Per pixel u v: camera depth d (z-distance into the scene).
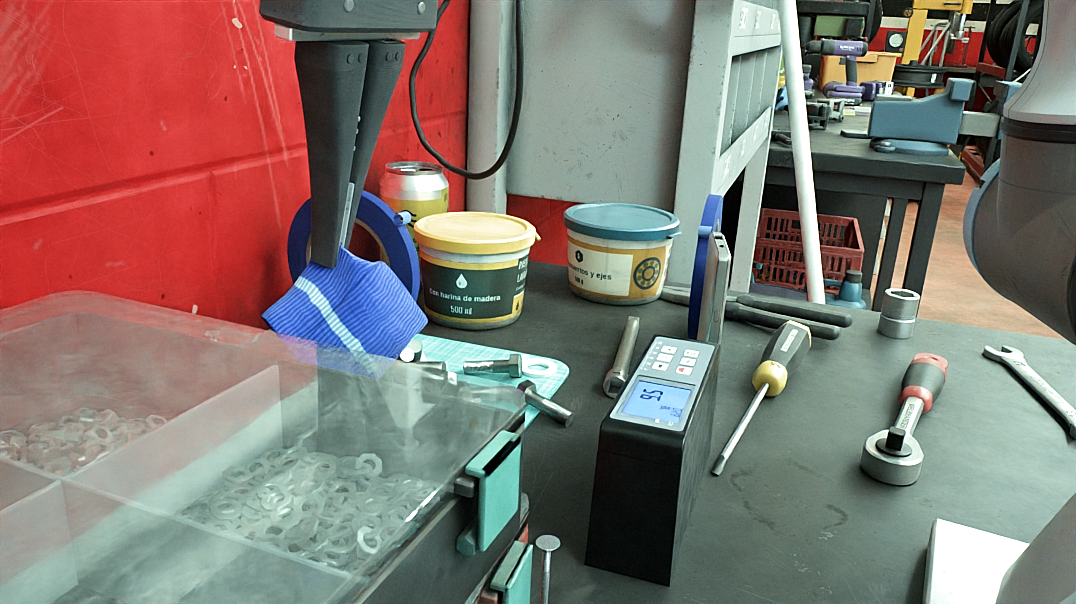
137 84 0.522
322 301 0.444
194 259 0.594
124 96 0.513
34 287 0.474
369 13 0.383
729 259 0.564
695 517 0.455
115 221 0.522
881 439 0.513
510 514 0.286
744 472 0.503
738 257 1.815
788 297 2.232
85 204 0.498
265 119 0.645
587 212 0.810
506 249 0.677
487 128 0.994
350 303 0.439
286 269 0.702
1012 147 0.374
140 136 0.530
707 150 0.915
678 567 0.412
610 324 0.735
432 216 0.737
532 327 0.718
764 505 0.470
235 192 0.625
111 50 0.499
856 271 2.420
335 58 0.380
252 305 0.666
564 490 0.474
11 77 0.441
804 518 0.459
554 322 0.732
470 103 0.992
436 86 0.913
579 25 0.957
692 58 0.892
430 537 0.254
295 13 0.351
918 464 0.496
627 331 0.687
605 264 0.766
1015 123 0.371
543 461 0.504
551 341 0.689
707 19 0.875
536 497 0.466
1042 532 0.338
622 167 0.990
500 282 0.691
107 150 0.508
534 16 0.972
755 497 0.477
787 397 0.608
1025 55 6.136
